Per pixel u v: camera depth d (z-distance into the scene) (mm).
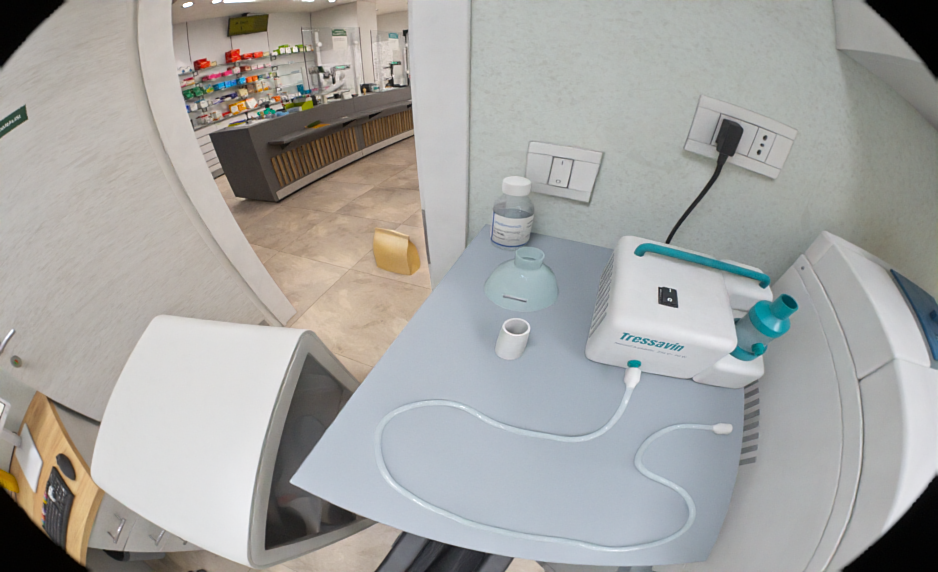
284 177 2394
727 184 273
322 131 2541
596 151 306
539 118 302
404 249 1637
